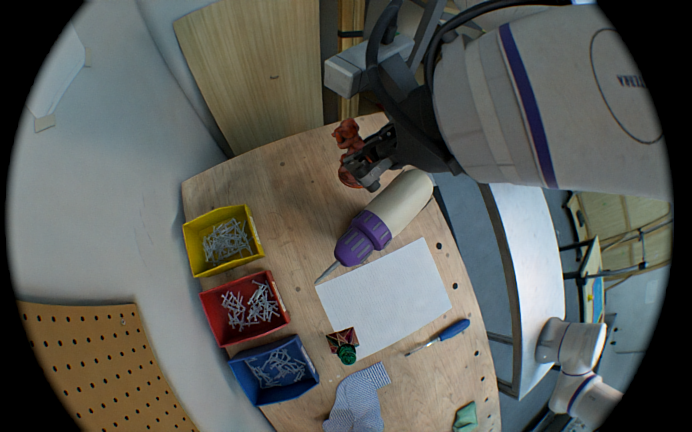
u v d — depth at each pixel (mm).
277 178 512
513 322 485
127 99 251
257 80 721
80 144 122
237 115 831
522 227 529
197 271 381
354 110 944
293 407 365
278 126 1011
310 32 609
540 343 414
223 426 214
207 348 342
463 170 111
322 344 420
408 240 500
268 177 511
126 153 263
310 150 540
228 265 390
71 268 90
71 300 74
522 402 1044
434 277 480
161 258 325
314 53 710
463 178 1621
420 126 123
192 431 131
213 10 358
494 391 391
